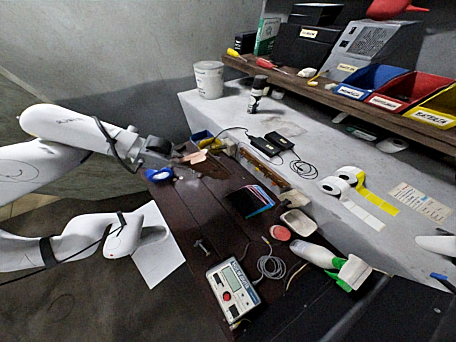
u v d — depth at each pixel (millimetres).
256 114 699
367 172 475
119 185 1156
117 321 882
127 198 1402
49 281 1007
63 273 1035
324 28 452
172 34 600
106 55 559
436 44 394
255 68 619
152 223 699
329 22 478
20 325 876
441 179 455
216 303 401
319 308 300
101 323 878
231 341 357
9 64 466
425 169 480
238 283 384
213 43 707
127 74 646
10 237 309
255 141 533
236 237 506
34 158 169
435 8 365
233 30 700
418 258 324
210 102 777
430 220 376
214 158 347
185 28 604
